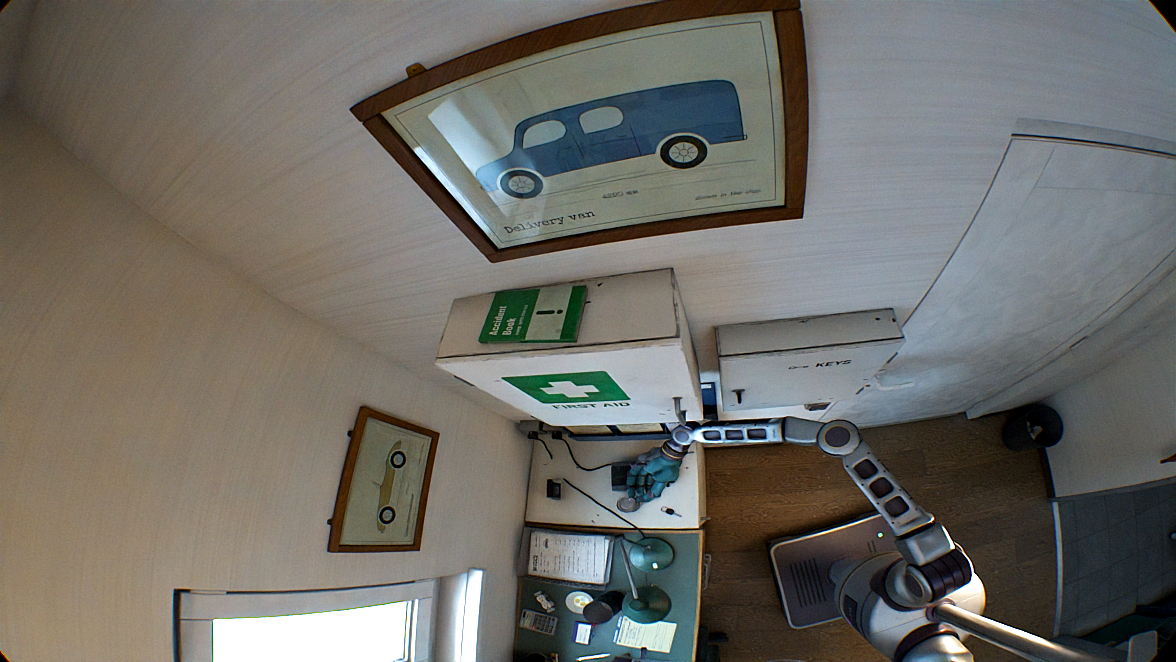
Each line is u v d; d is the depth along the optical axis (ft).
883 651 1.670
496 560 3.911
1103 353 2.272
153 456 1.230
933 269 1.543
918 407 4.760
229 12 0.525
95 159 0.876
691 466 4.480
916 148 0.944
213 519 1.427
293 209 1.420
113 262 1.139
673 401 2.274
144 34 0.459
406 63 0.840
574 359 1.718
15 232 0.589
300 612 1.814
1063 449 3.417
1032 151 0.873
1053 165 0.881
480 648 3.074
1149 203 0.712
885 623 1.840
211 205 1.334
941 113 0.782
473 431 4.125
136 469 1.116
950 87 0.682
